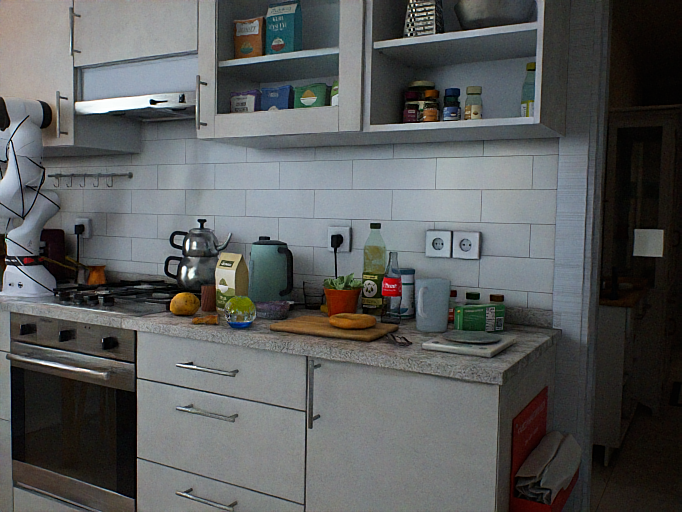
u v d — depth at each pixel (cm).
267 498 172.2
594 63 182.2
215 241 236.7
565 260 187.2
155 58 223.6
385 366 149.8
